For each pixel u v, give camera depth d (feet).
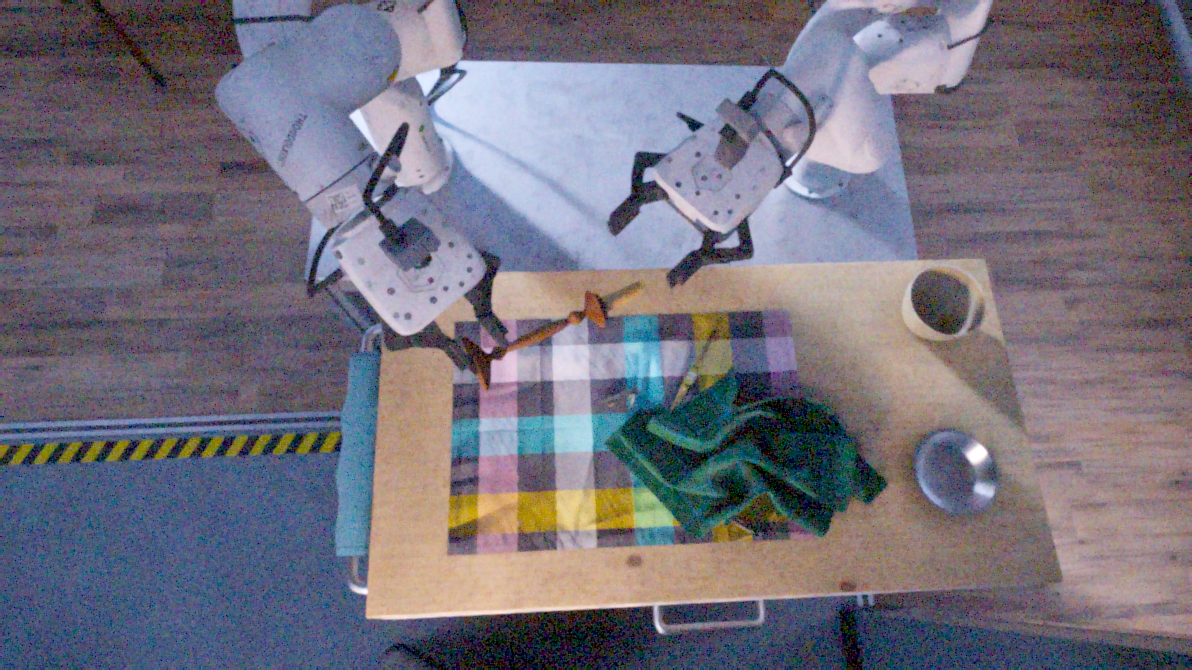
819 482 2.827
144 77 6.880
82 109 6.736
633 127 3.893
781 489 2.794
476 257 2.042
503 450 2.866
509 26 7.247
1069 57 7.383
